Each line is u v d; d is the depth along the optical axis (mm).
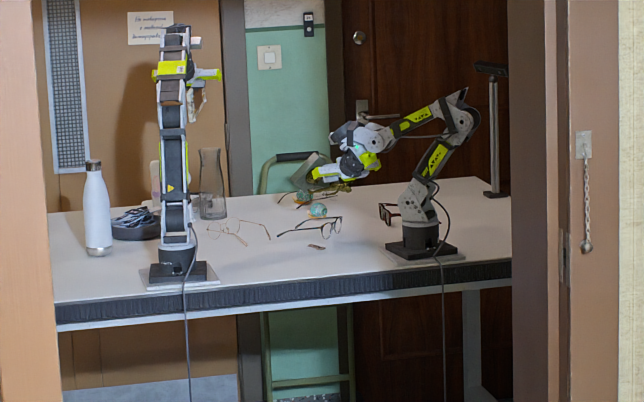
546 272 2257
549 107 2201
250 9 4972
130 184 5026
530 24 2234
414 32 5153
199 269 3801
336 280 3772
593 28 2141
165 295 3683
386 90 5173
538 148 2246
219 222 4416
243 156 5056
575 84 2152
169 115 3806
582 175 2181
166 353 5166
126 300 3663
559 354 2280
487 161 5299
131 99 4971
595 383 2252
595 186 2189
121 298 3672
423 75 5190
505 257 3893
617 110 2173
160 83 3820
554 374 2288
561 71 2173
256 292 3732
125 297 3680
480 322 5414
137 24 4926
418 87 5195
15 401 1128
